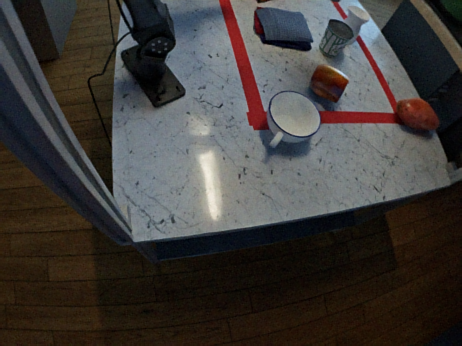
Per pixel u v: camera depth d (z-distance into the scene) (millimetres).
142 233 460
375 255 1324
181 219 482
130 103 550
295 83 652
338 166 583
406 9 848
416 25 825
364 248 1328
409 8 831
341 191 561
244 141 563
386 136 649
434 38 760
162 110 557
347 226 1108
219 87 604
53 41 1279
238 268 1189
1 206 1067
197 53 634
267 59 667
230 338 1064
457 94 1064
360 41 796
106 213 270
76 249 1086
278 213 518
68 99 1348
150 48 475
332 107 646
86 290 1029
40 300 959
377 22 2270
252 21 720
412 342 1157
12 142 120
